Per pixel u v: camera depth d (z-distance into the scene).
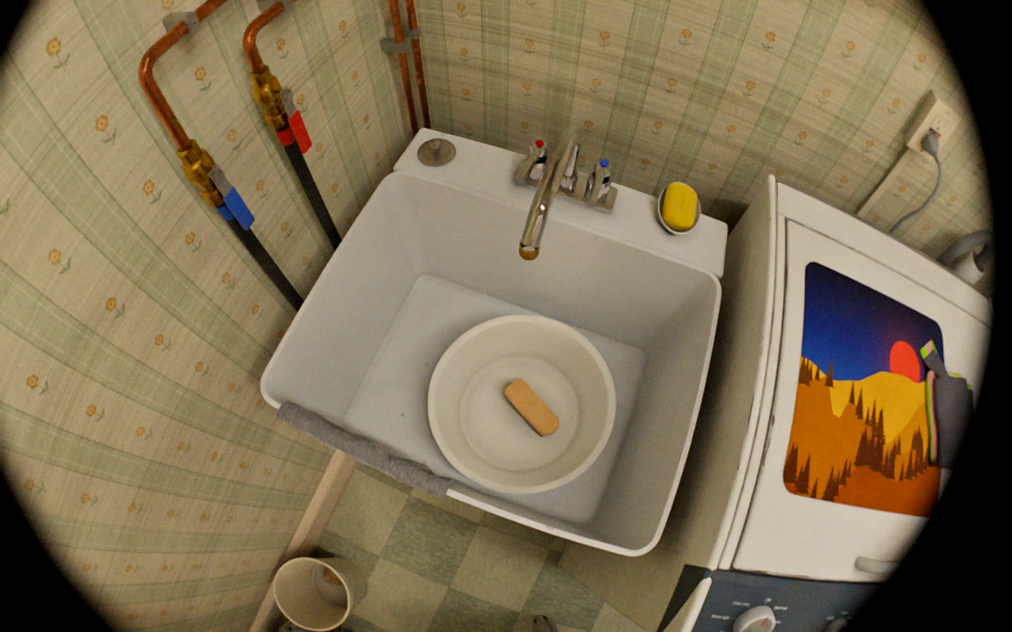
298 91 0.603
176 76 0.391
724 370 0.591
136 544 0.464
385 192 0.775
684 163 0.830
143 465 0.481
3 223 0.236
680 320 0.765
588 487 0.783
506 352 0.907
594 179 0.650
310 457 1.028
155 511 0.510
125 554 0.437
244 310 0.652
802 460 0.408
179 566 0.572
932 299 0.496
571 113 0.855
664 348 0.819
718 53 0.606
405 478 0.522
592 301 0.851
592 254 0.742
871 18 0.401
